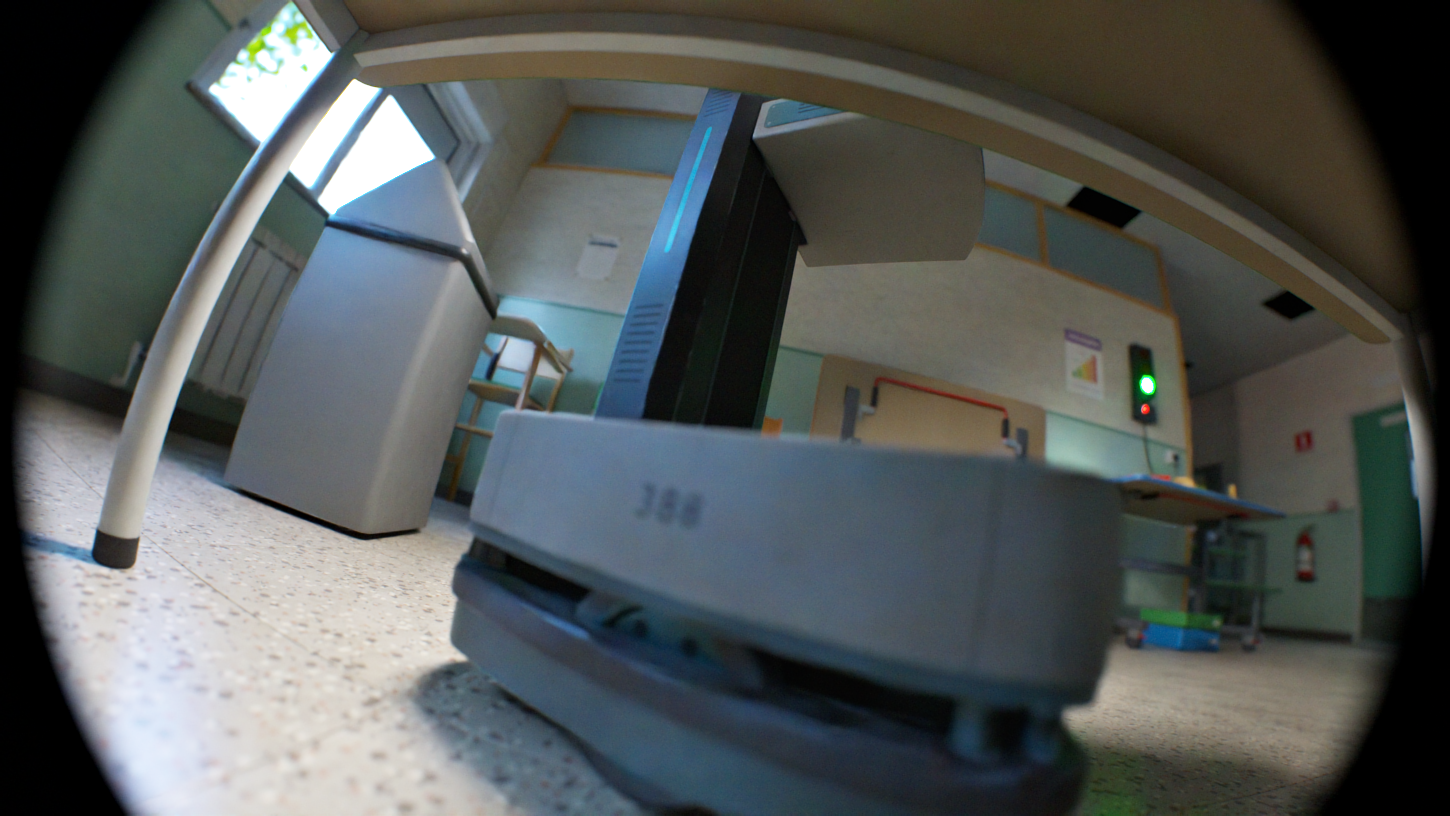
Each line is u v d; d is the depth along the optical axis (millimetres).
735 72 386
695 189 521
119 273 679
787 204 653
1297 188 256
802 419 2291
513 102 2304
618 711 247
